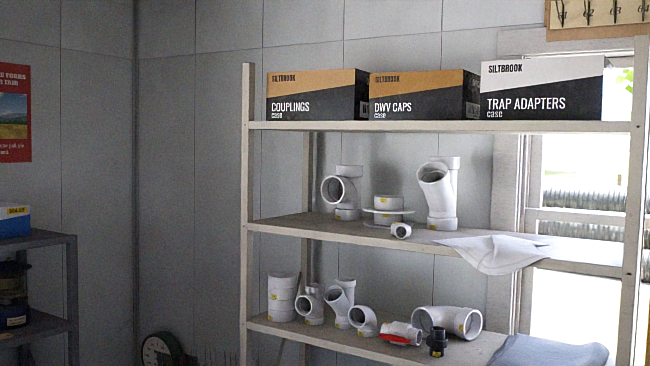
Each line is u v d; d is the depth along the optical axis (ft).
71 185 8.517
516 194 6.128
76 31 8.426
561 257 4.682
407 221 6.898
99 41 8.779
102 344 9.141
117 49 9.074
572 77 4.731
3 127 7.576
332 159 7.432
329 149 7.450
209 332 8.788
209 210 8.661
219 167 8.509
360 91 5.958
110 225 9.162
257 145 8.096
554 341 5.735
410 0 6.728
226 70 8.346
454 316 5.945
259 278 8.189
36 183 8.033
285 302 6.406
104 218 9.056
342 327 6.221
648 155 5.276
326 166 7.487
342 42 7.268
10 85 7.624
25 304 7.038
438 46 6.580
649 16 5.327
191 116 8.774
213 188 8.595
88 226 8.810
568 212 6.003
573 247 5.163
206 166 8.652
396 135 6.923
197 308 8.904
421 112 5.450
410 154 6.835
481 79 5.166
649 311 5.477
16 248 6.476
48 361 8.328
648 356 5.496
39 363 8.205
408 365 5.364
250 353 6.522
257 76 8.038
